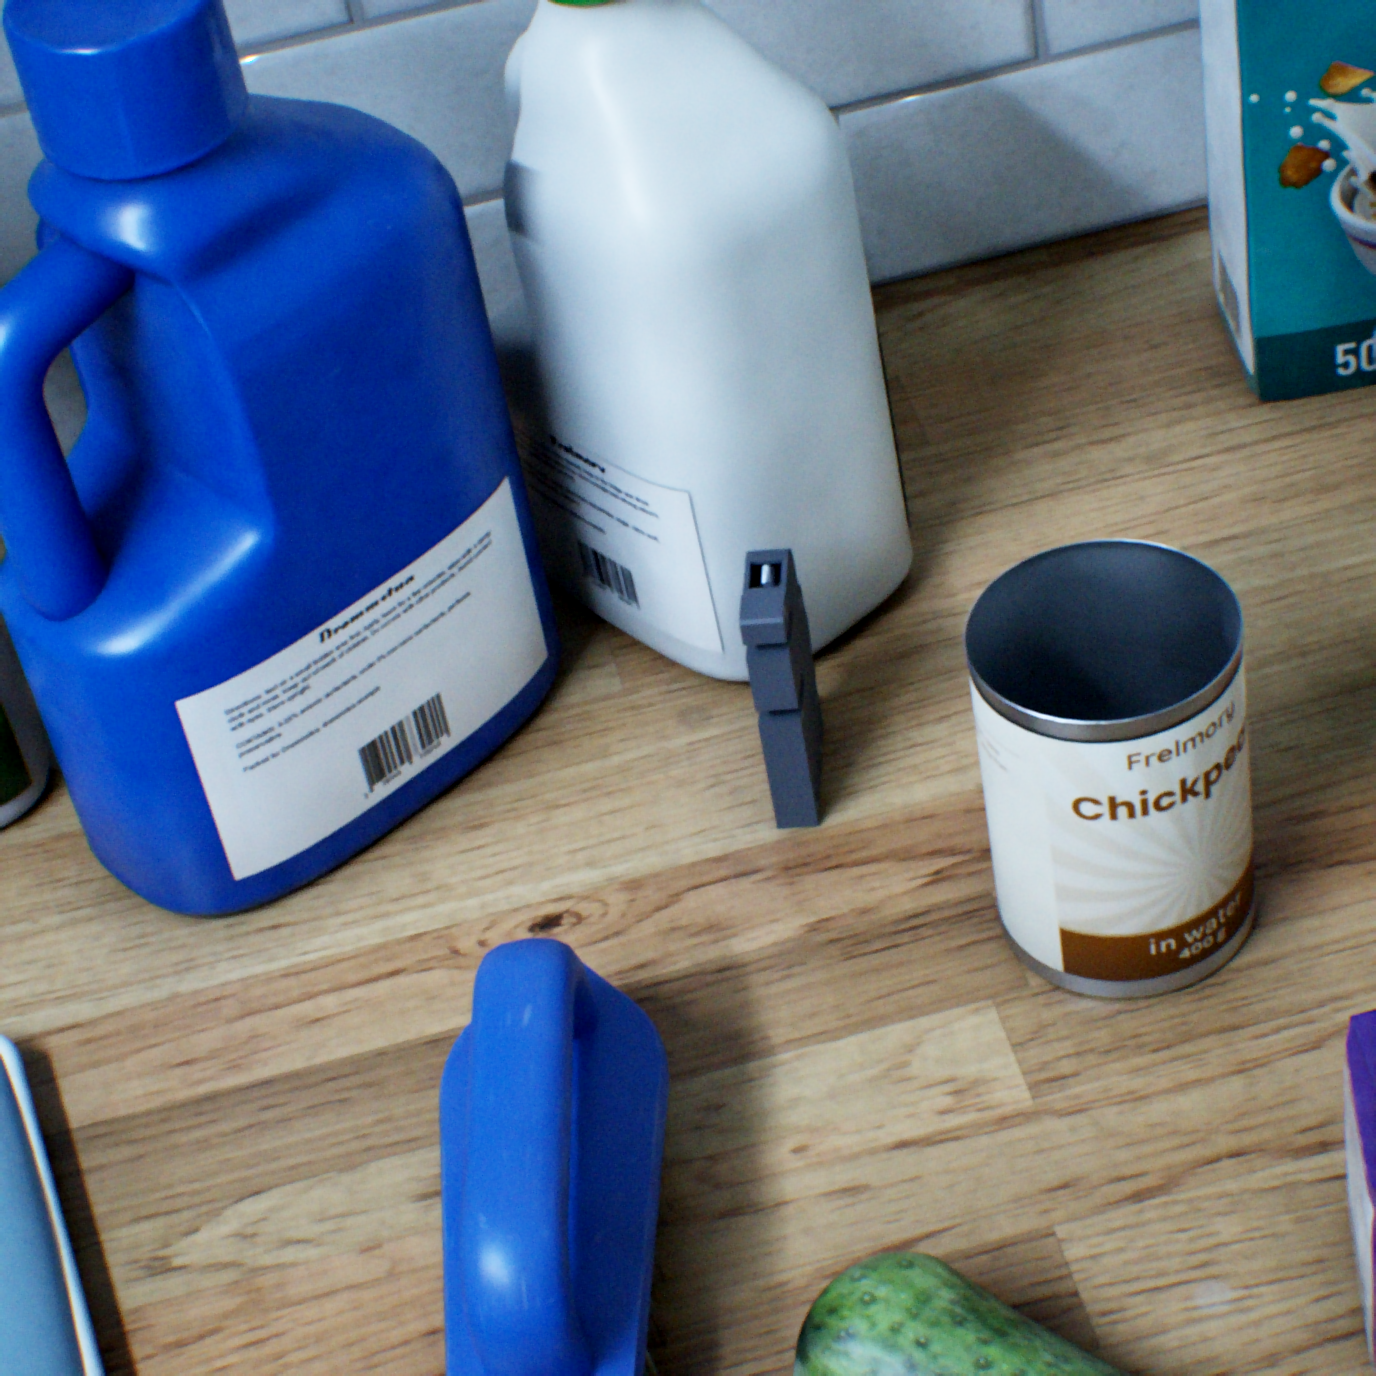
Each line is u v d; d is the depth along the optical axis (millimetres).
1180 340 1162
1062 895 919
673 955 980
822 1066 940
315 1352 891
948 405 1154
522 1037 851
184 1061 977
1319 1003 930
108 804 991
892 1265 820
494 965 873
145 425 957
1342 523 1079
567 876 1010
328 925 1010
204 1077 971
